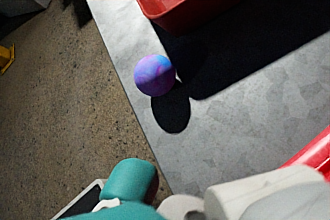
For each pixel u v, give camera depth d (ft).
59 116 3.794
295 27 0.561
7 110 4.673
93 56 3.801
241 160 0.542
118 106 3.300
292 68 0.542
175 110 0.648
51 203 3.414
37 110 4.125
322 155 0.409
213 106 0.606
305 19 0.553
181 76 0.668
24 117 4.277
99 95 3.510
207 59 0.647
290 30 0.565
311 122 0.493
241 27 0.628
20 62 4.930
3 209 3.977
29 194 3.698
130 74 0.747
